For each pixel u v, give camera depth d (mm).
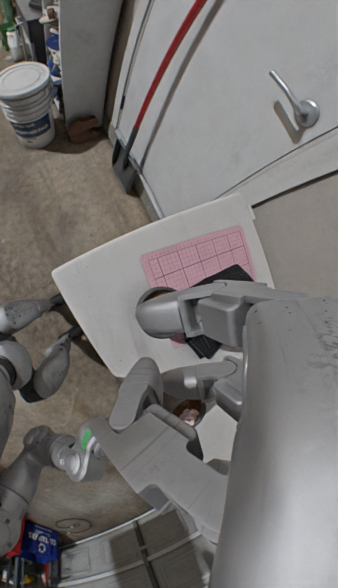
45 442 247
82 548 1063
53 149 922
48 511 1035
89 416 1171
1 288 909
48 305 824
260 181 445
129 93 625
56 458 209
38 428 276
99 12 226
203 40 245
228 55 247
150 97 486
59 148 936
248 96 307
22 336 980
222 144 478
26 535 764
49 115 698
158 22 251
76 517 1145
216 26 191
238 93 319
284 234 487
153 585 616
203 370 116
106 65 530
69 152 967
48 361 530
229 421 497
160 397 84
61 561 864
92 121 848
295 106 217
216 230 418
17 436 966
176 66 370
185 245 388
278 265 567
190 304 105
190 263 396
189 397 118
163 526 1255
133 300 360
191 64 333
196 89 396
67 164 976
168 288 293
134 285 358
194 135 539
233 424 506
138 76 508
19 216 909
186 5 164
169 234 376
